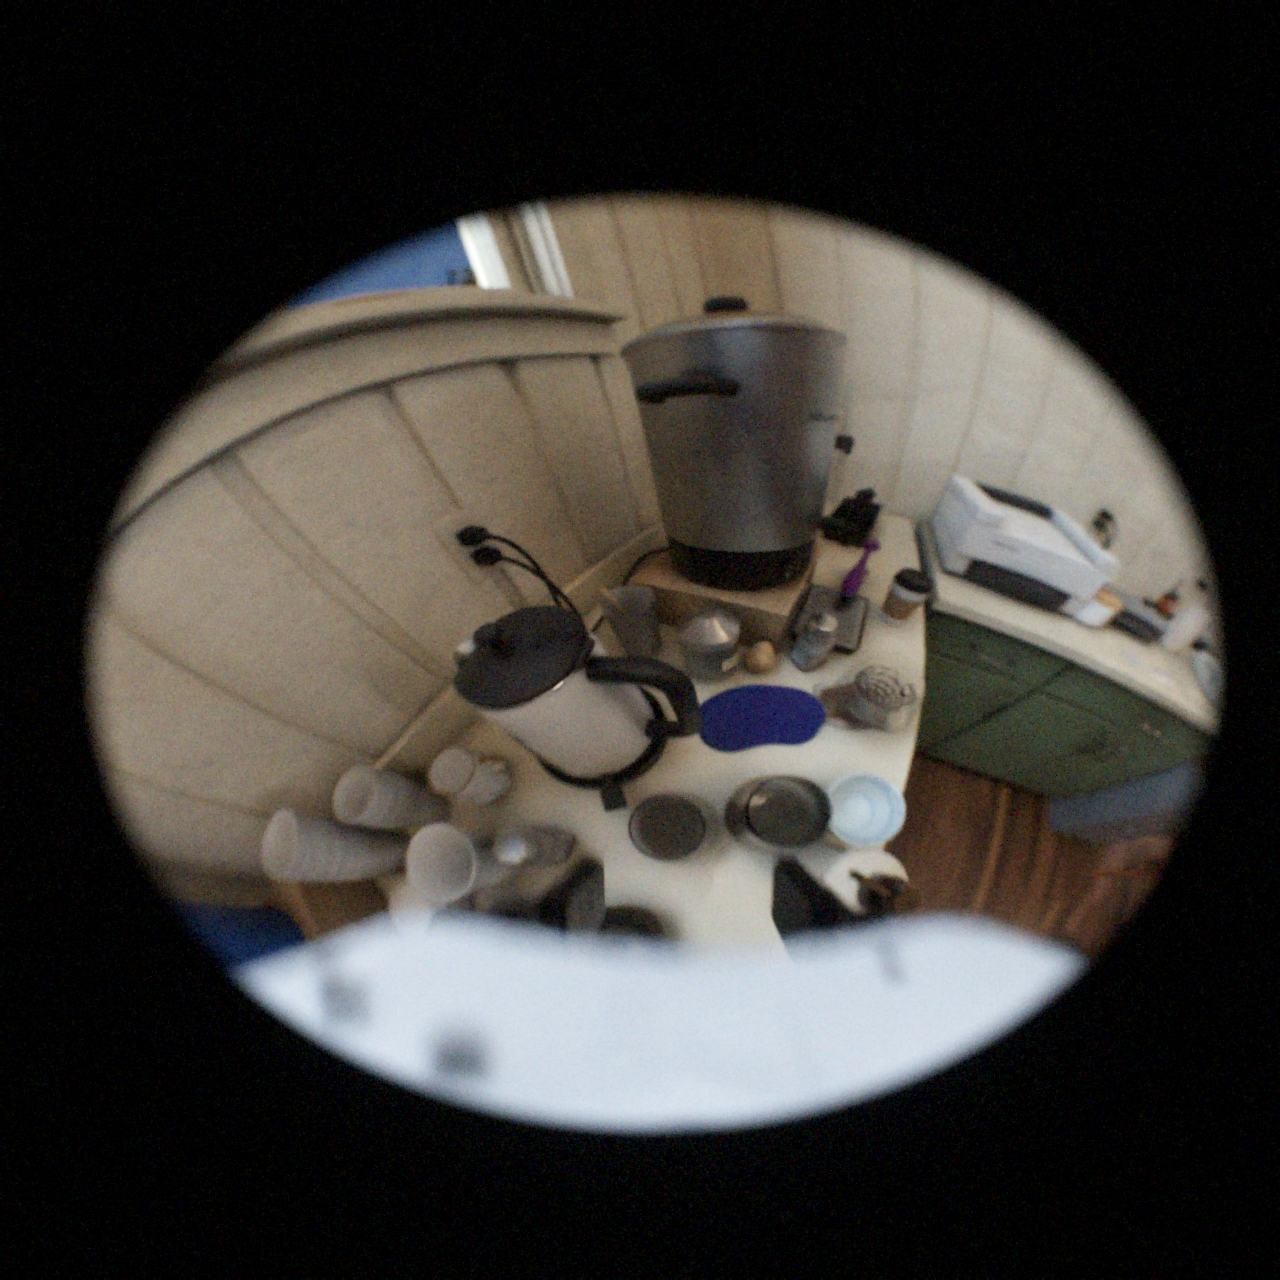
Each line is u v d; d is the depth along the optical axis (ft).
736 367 0.480
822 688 1.239
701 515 0.979
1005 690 1.656
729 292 1.061
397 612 0.983
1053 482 1.058
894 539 1.997
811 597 1.550
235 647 0.487
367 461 0.615
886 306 0.691
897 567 1.737
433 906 0.656
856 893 0.415
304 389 0.285
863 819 0.805
